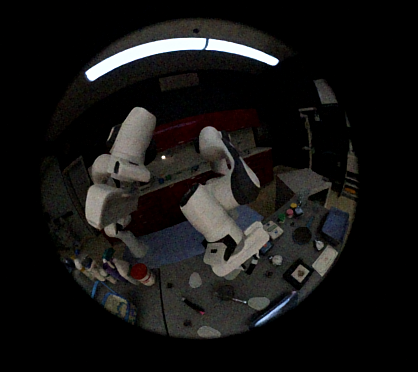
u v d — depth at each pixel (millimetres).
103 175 355
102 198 132
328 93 582
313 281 110
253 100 2278
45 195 1044
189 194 243
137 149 211
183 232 895
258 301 172
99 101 1353
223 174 729
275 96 2035
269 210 1657
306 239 291
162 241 834
